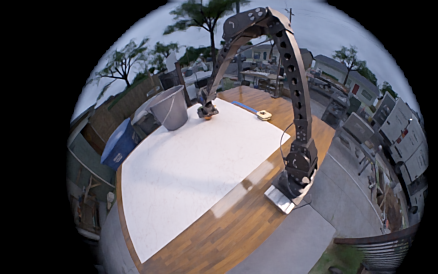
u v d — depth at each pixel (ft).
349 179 4.272
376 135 7.740
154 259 0.754
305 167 0.806
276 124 2.111
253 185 1.443
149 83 7.698
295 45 0.295
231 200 1.339
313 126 2.152
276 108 2.481
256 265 2.695
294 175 0.990
